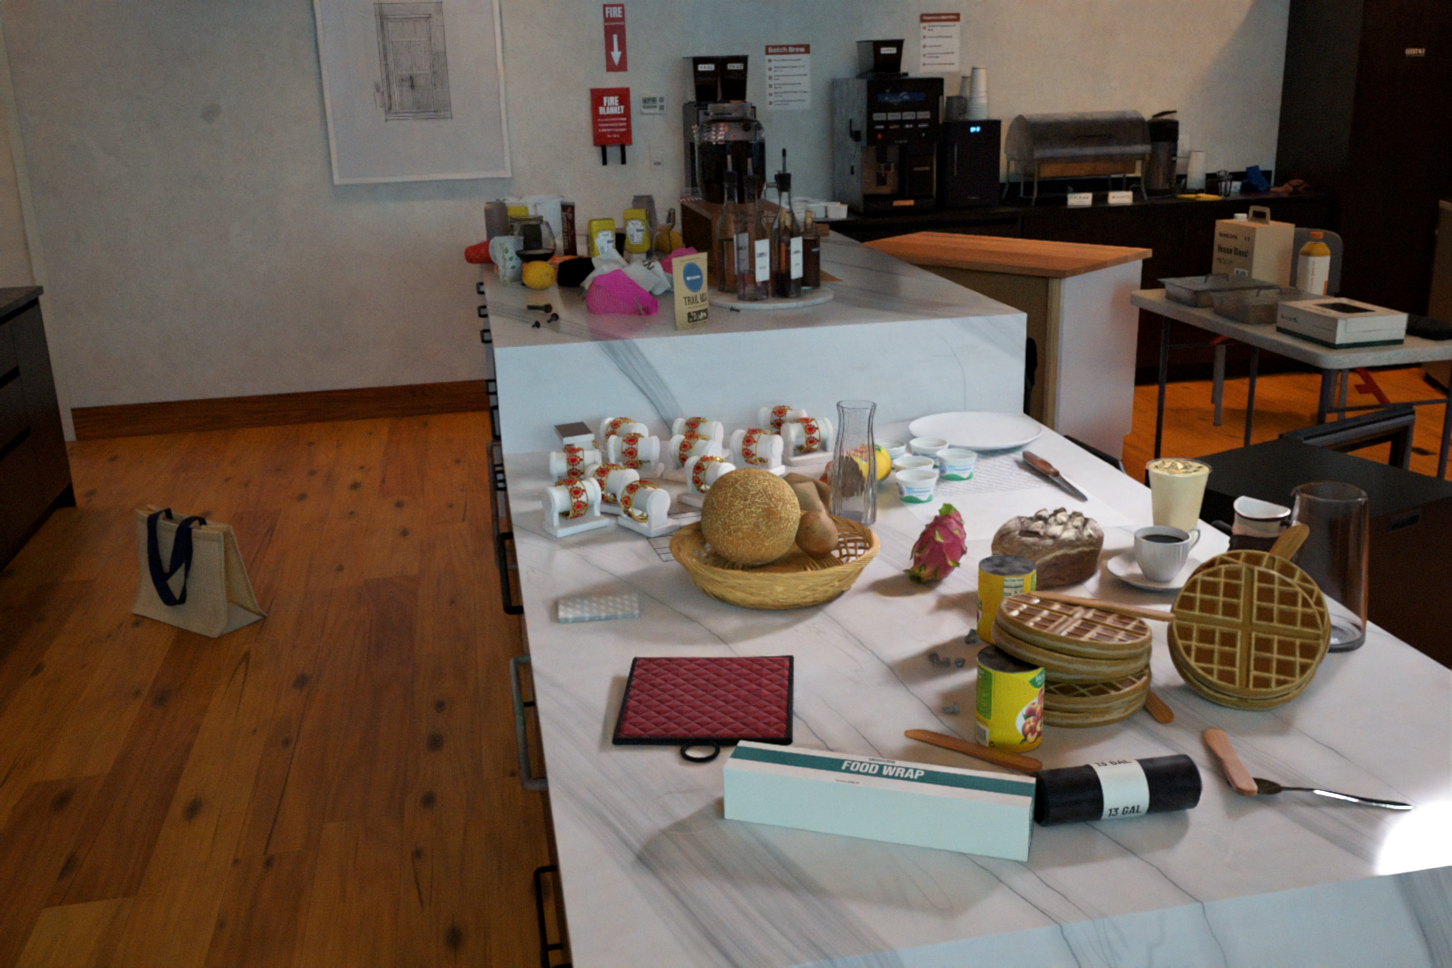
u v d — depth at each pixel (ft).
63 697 12.105
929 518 7.537
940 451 8.287
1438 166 21.731
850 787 4.431
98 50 19.237
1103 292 16.985
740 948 3.942
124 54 19.317
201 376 20.804
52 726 11.569
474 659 12.640
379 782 10.508
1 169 19.711
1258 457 11.552
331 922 8.797
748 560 6.616
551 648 6.004
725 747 5.096
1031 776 4.518
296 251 20.549
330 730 11.358
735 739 5.093
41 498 16.170
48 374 16.839
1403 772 4.786
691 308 9.204
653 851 4.439
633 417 9.134
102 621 13.772
